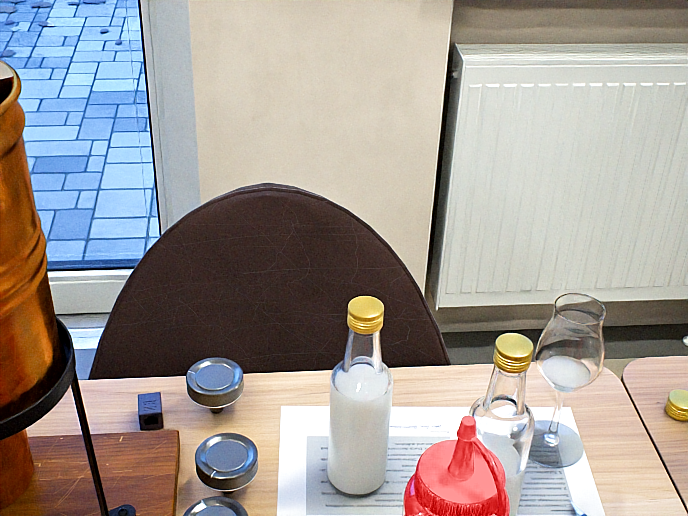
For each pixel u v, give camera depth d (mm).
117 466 856
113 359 1091
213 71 1703
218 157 1803
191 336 1119
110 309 2267
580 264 2042
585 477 890
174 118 1810
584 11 1834
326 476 881
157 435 890
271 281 1122
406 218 1924
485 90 1786
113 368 1092
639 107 1835
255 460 835
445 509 591
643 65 1789
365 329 762
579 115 1836
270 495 860
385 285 1121
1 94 551
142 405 921
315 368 1154
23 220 565
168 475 850
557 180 1912
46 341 618
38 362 613
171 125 1828
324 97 1753
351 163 1839
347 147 1818
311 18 1665
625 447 924
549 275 2054
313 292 1129
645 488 881
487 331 2271
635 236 2016
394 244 1957
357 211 1903
